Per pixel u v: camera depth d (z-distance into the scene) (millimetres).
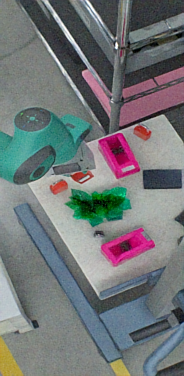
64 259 2852
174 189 2281
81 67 2870
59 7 2502
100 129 2843
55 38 2899
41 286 2827
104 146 2243
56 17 2498
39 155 1875
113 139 2266
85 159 2042
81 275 2837
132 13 2070
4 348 2769
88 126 2002
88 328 2612
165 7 2075
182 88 2812
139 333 2083
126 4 1820
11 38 3074
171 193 2278
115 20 2065
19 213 2711
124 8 1839
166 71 2448
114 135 2257
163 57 2427
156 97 2803
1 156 1876
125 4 1820
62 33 2778
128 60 2341
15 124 1863
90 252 2232
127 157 2269
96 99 2839
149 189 2280
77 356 2764
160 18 2067
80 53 2468
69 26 2486
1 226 2882
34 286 2826
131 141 2318
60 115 2994
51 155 1897
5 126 2982
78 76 2861
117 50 2054
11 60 3051
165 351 1662
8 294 2246
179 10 2073
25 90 3019
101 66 2452
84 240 2241
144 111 2789
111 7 2074
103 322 2618
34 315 2800
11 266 2845
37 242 2685
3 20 3094
